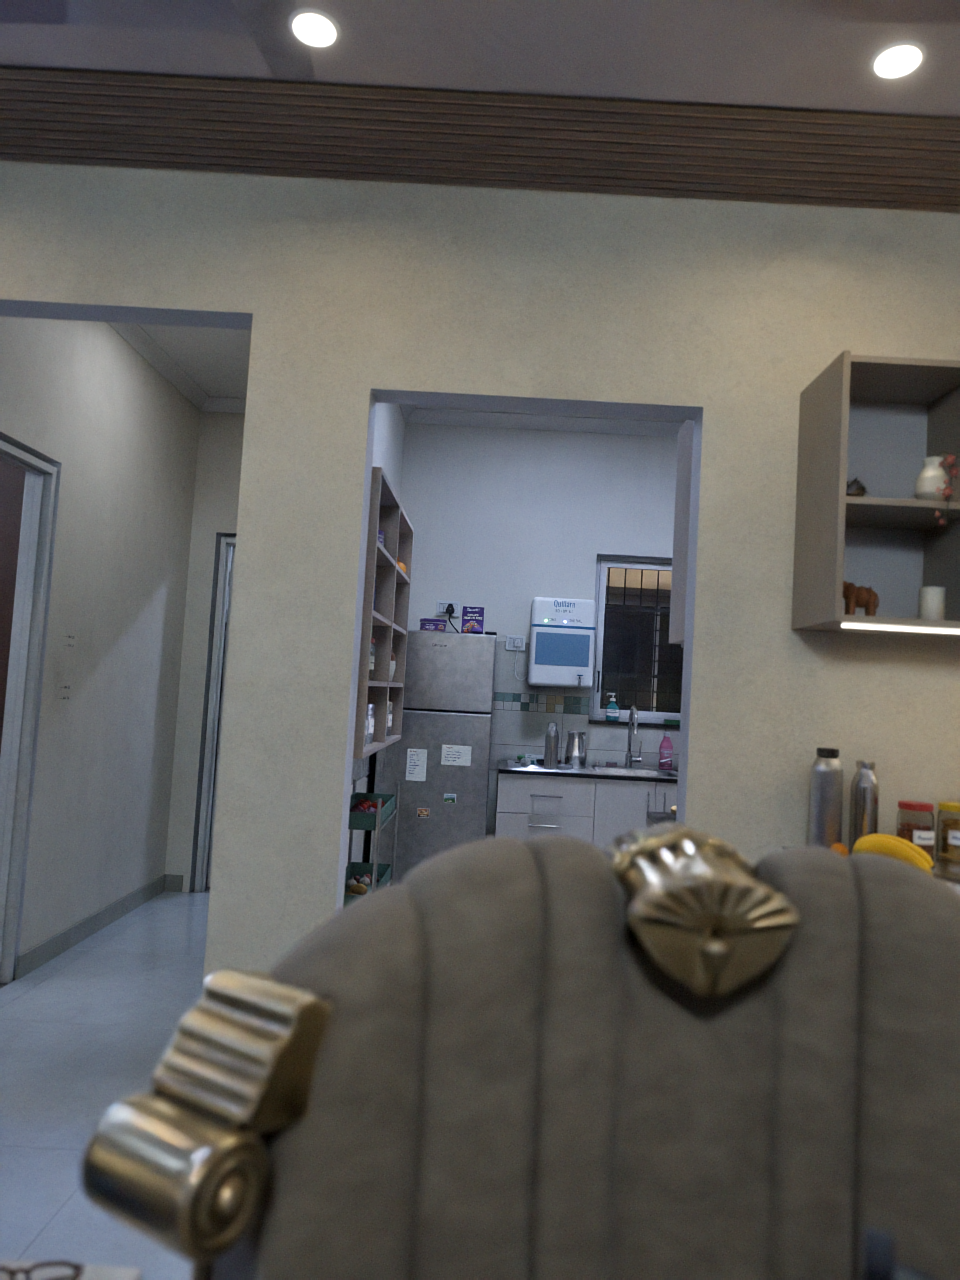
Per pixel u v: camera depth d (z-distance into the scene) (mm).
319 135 2301
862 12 1796
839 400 2155
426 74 2051
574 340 2467
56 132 2346
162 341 4274
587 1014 901
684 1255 915
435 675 4426
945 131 2141
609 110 2140
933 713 2406
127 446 4189
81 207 2490
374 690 3321
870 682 2411
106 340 3913
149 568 4530
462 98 2119
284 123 2261
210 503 5109
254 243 2484
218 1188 688
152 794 4741
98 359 3848
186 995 3387
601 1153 896
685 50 1928
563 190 2491
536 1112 895
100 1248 1884
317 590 2426
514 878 906
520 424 5120
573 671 4822
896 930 916
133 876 4548
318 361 2464
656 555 5091
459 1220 846
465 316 2471
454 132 2258
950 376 2228
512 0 1816
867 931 927
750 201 2490
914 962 907
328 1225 791
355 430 2452
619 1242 909
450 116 2189
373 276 2478
